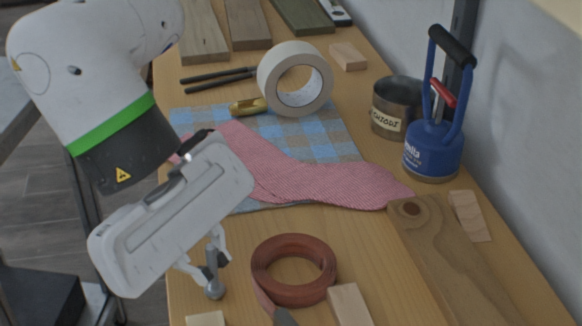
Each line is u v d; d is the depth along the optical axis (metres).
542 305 0.659
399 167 0.876
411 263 0.715
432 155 0.816
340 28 1.291
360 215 0.787
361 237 0.752
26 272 1.459
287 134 0.932
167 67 1.126
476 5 0.820
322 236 0.752
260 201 0.798
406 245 0.733
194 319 0.615
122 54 0.563
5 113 0.990
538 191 0.737
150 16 0.613
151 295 1.735
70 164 1.284
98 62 0.532
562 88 0.662
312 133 0.938
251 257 0.684
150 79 2.714
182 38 1.184
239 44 1.176
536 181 0.739
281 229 0.762
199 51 1.135
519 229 0.793
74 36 0.521
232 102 1.009
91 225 1.395
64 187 2.142
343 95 1.047
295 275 0.697
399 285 0.686
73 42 0.519
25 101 1.024
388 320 0.643
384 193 0.813
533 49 0.709
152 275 0.577
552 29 0.664
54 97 0.527
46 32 0.510
